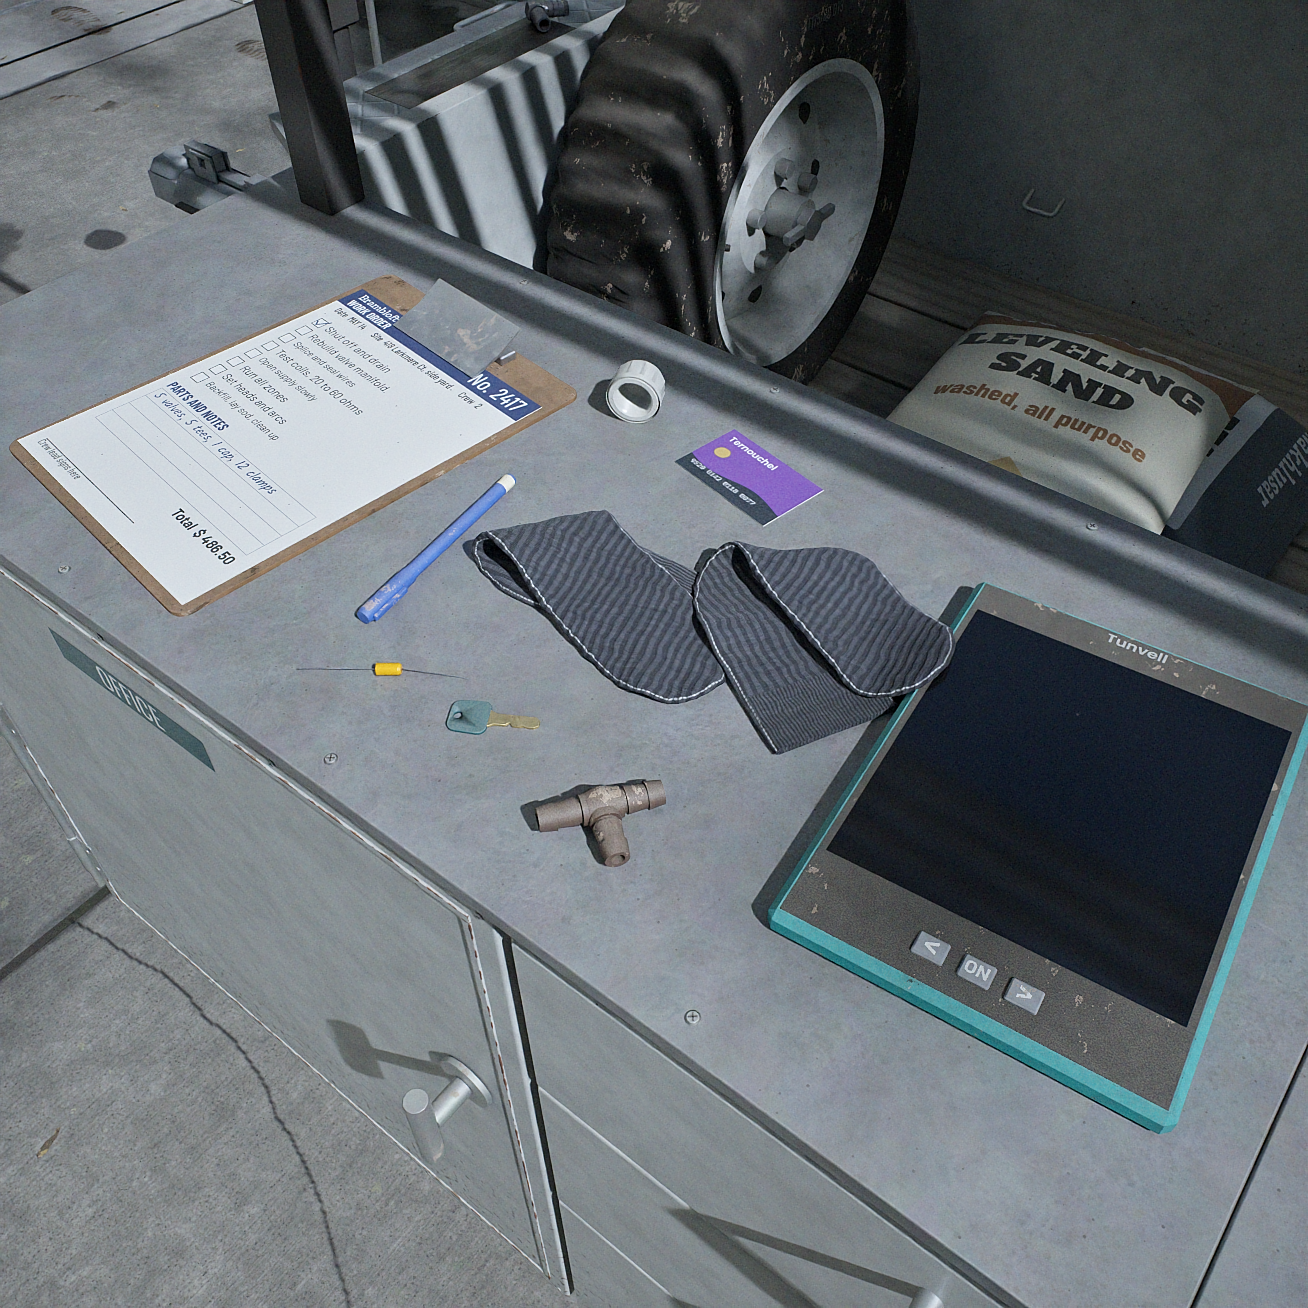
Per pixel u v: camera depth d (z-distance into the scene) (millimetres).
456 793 639
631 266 1295
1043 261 1920
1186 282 1800
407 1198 1453
